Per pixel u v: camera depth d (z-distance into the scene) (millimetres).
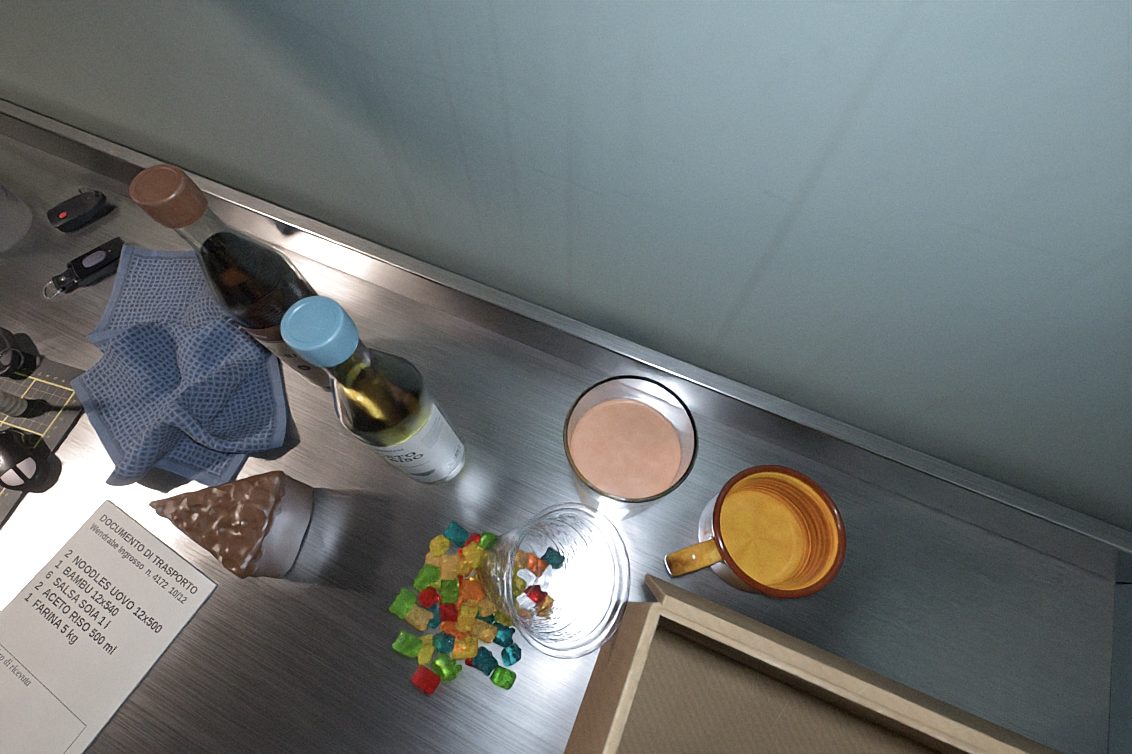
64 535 453
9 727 394
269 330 381
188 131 502
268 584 431
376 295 545
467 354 513
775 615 409
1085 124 189
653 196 312
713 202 296
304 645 412
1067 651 393
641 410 361
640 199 319
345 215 512
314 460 474
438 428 370
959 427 379
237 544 382
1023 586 412
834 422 410
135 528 452
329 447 478
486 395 494
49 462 481
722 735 374
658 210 321
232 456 475
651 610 232
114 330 511
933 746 322
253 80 385
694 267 352
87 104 549
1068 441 341
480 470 465
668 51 233
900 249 269
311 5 299
